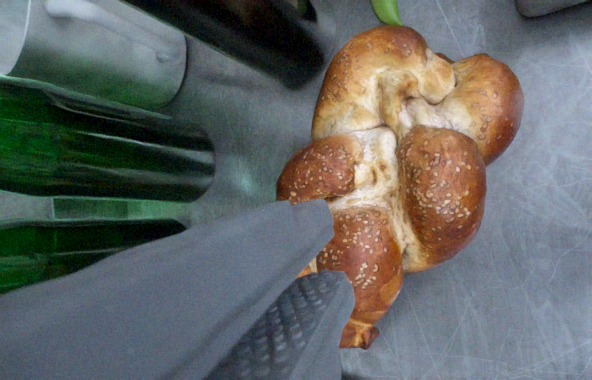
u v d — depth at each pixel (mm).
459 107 196
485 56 201
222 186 362
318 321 77
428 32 242
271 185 326
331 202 226
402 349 265
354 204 217
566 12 199
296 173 223
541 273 213
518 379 223
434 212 188
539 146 210
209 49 362
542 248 212
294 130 309
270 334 78
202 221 382
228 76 349
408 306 260
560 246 207
